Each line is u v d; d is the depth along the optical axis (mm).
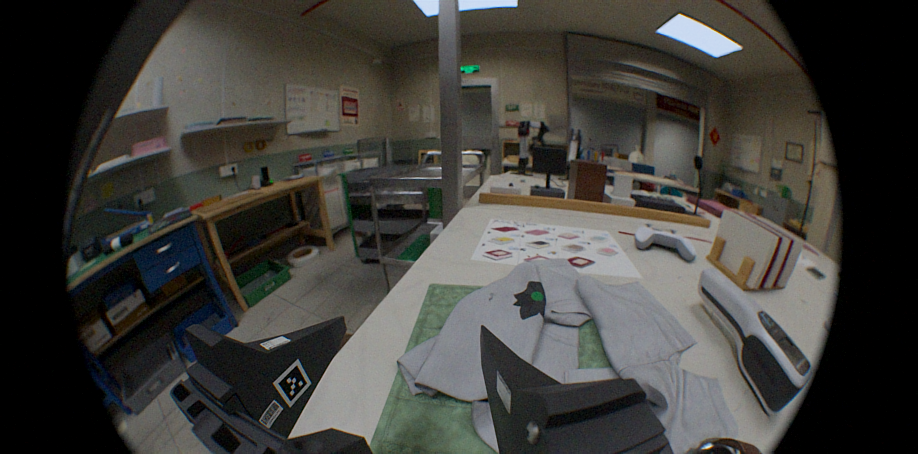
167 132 645
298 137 1978
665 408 69
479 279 310
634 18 1373
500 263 349
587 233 451
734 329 103
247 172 1469
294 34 1455
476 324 202
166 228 526
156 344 469
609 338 169
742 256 191
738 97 1267
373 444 104
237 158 1338
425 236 1202
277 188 1364
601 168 564
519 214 582
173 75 518
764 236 136
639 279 274
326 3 1480
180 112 702
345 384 152
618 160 2256
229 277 1000
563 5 1637
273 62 1380
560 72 2693
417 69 3279
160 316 624
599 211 590
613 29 1812
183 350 545
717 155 2080
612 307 201
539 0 1649
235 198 1143
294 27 1411
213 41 707
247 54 1079
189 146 866
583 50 2288
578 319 205
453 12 422
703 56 1273
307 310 1233
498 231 472
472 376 157
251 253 1548
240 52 1004
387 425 120
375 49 2830
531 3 1745
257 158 1546
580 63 2477
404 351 194
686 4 652
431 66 3202
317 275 1630
